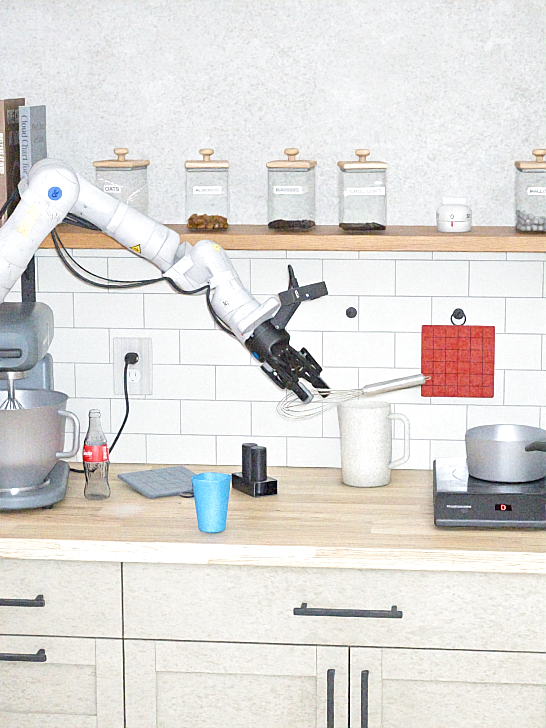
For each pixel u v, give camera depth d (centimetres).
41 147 358.7
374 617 310.1
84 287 371.1
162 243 322.5
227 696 321.0
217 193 348.3
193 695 321.7
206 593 317.3
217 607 317.5
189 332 370.2
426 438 368.2
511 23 353.2
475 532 320.4
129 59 363.0
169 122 364.3
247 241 344.2
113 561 318.3
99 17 362.3
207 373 371.2
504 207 359.4
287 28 358.4
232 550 313.1
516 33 353.4
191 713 322.3
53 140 367.7
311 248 343.0
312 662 317.3
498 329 362.7
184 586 317.6
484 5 353.2
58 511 336.5
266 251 365.5
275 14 358.2
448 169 359.4
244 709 321.0
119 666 321.5
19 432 332.5
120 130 365.7
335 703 318.0
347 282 364.6
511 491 326.6
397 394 367.4
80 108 365.9
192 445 374.2
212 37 360.4
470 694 315.7
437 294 362.9
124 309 370.9
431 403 366.9
